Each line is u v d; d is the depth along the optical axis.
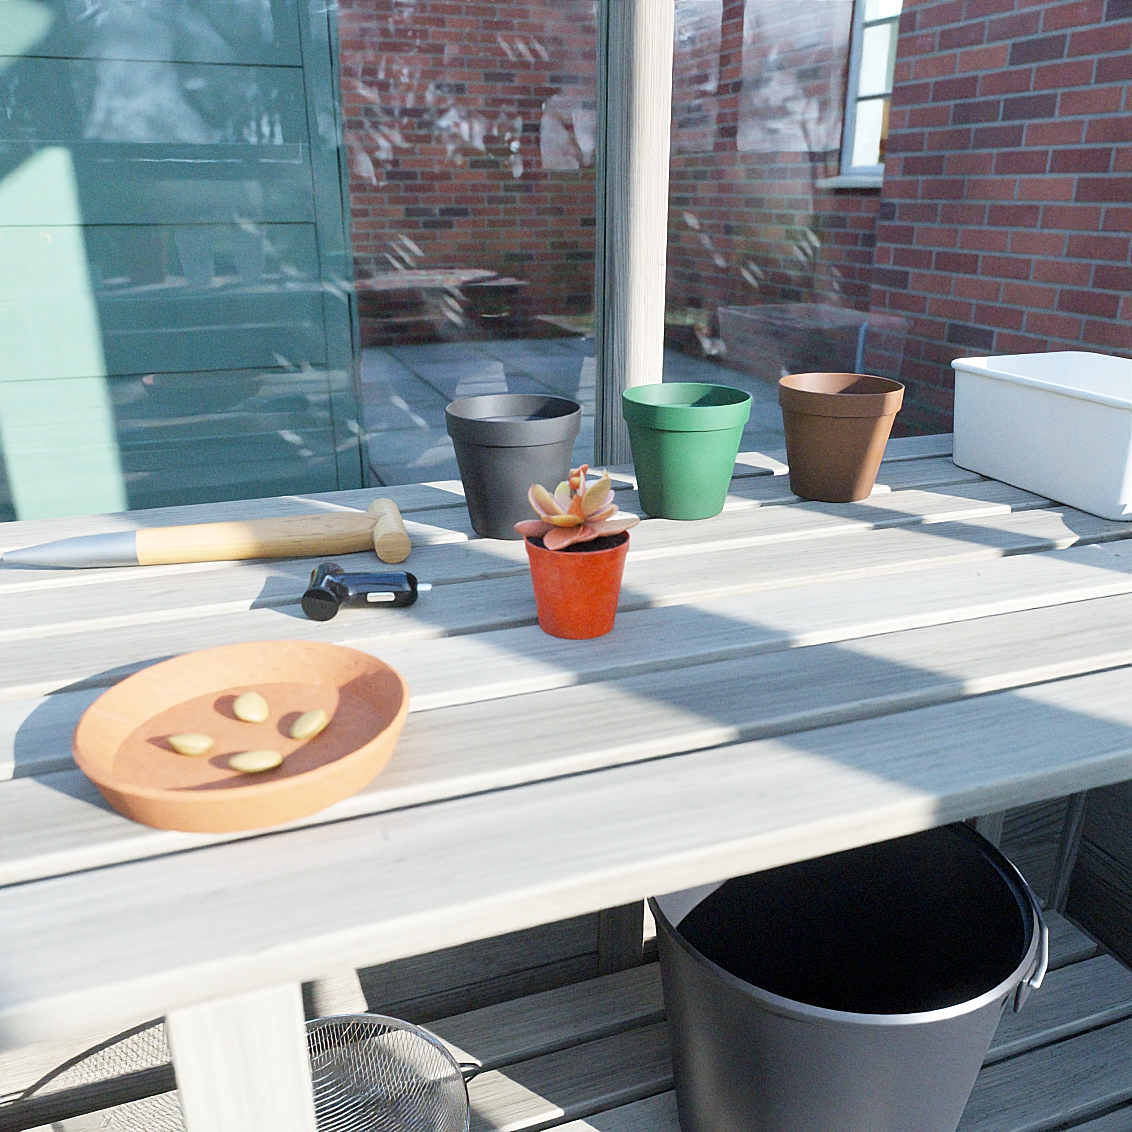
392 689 0.430
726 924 0.886
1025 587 0.588
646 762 0.426
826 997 0.911
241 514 0.720
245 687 0.458
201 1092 0.320
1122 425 0.678
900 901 0.856
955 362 0.816
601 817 0.374
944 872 0.820
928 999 0.839
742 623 0.540
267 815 0.360
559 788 0.392
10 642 0.517
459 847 0.357
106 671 0.486
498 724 0.438
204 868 0.346
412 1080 0.817
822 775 0.400
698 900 0.859
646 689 0.469
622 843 0.359
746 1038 0.666
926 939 0.839
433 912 0.326
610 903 0.349
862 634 0.540
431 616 0.549
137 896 0.332
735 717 0.444
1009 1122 0.829
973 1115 0.835
